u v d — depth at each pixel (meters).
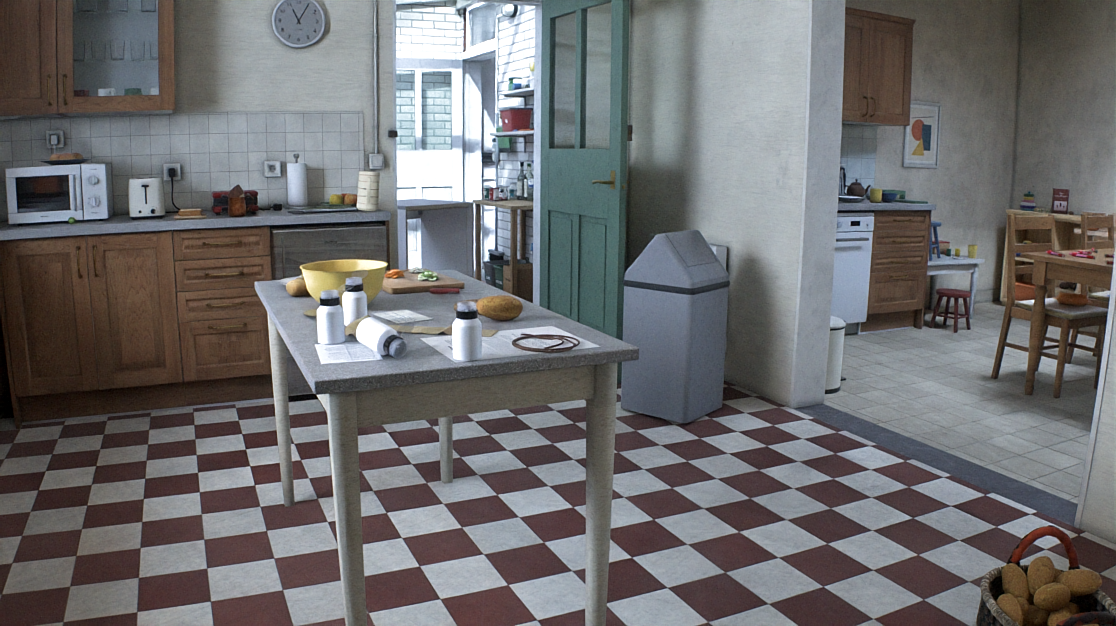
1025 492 2.875
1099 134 5.996
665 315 3.644
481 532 2.619
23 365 3.384
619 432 3.585
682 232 3.740
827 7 3.593
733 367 4.335
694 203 4.548
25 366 3.389
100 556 2.339
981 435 3.512
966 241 6.669
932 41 6.114
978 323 5.990
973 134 6.492
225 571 2.306
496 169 7.050
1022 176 6.719
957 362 4.813
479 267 6.614
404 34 7.678
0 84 3.336
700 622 2.101
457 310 1.684
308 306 2.238
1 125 3.630
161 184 3.660
